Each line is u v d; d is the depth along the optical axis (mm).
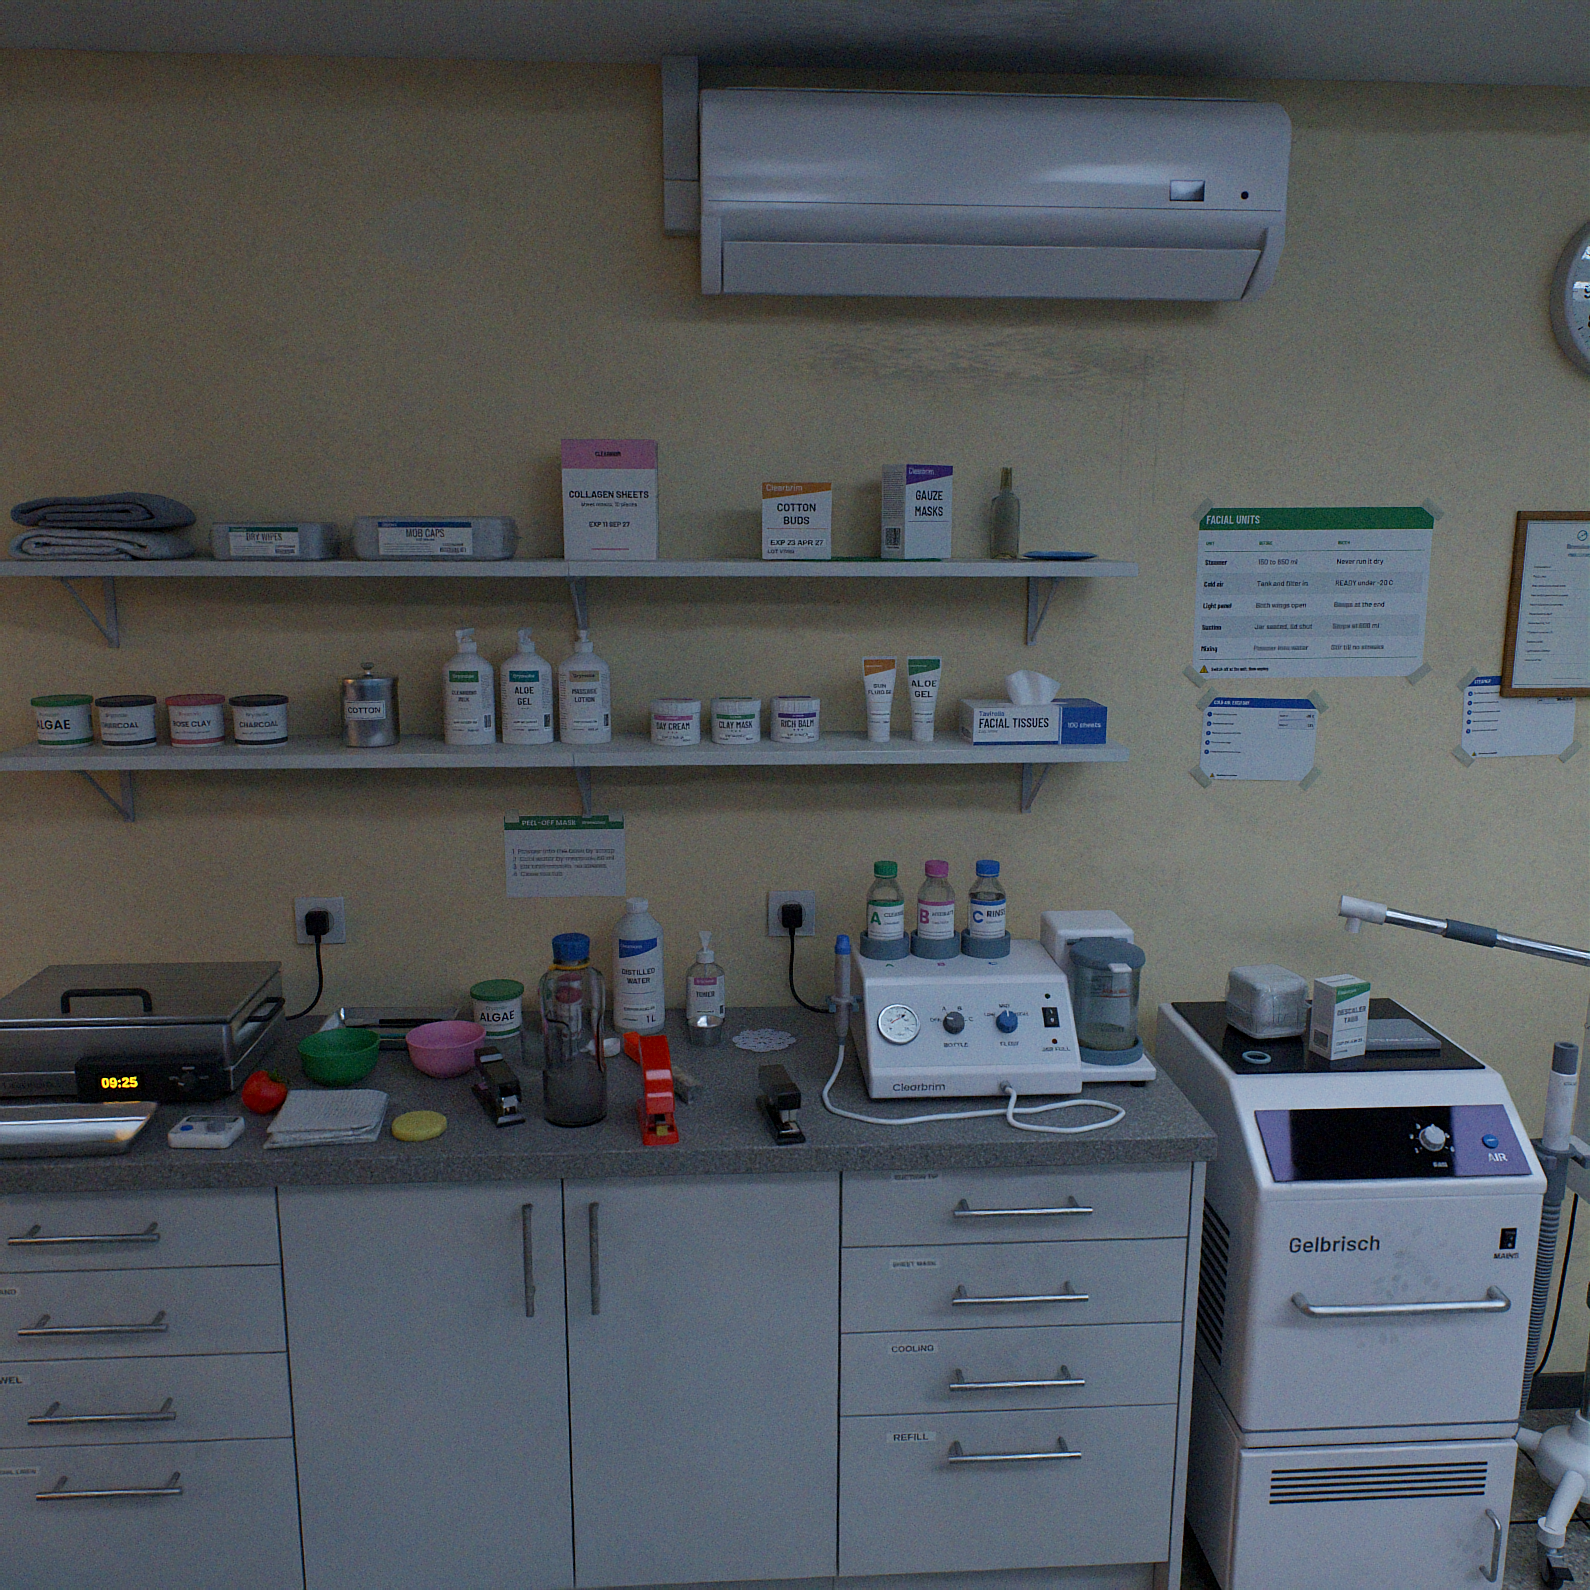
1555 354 2445
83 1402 2036
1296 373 2422
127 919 2468
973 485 2422
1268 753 2545
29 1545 2073
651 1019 2410
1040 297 2268
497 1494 2107
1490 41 2140
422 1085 2198
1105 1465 2166
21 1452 2044
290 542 2184
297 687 2412
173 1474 2060
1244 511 2460
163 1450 2058
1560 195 2394
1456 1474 2176
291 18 2058
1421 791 2579
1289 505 2464
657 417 2366
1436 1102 2172
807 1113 2101
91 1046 2113
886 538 2310
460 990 2531
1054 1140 2015
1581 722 2574
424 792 2460
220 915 2477
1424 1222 2090
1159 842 2564
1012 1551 2184
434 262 2298
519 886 2500
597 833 2491
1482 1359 2141
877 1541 2165
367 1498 2095
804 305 2348
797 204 2123
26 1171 1924
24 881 2444
